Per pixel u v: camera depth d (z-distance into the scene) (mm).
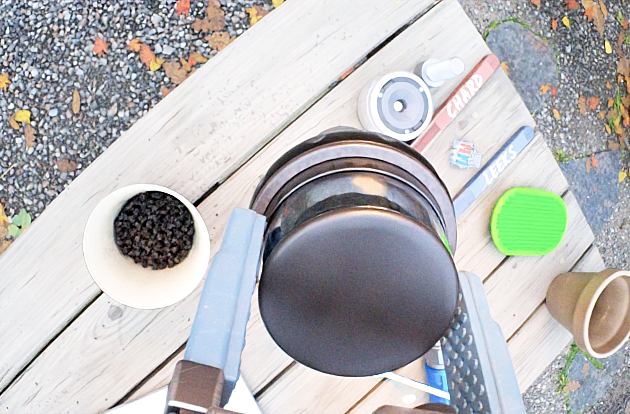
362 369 134
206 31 1162
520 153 518
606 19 1535
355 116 457
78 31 1077
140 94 1148
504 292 540
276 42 426
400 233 116
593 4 1503
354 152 143
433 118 469
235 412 77
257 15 1191
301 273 121
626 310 505
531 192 509
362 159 142
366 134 148
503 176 516
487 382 112
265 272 121
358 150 143
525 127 503
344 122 455
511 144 499
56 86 1081
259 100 429
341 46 443
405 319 126
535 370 577
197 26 1152
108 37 1101
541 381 1680
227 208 435
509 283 540
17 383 397
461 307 136
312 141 151
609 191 1633
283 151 442
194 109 414
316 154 143
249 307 106
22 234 385
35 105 1070
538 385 1673
